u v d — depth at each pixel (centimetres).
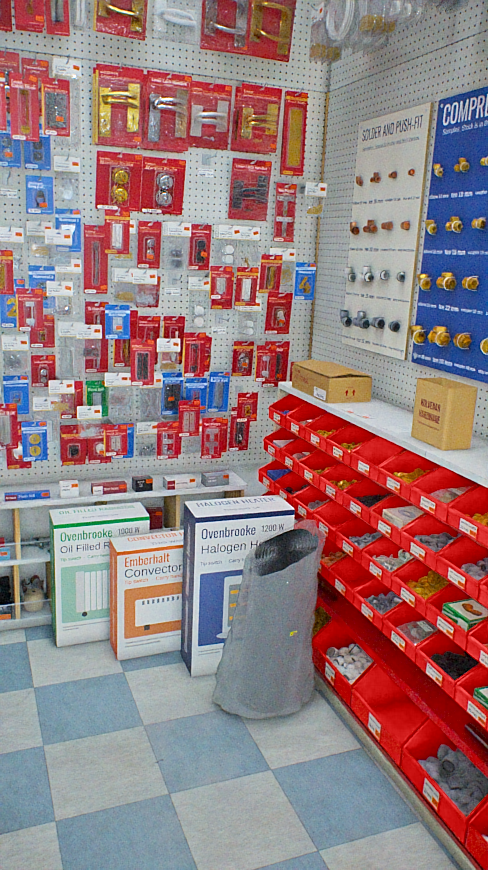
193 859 172.5
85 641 263.1
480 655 164.3
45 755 204.9
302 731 220.4
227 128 269.5
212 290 270.0
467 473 175.4
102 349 273.2
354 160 264.8
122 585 246.2
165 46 255.9
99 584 259.3
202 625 241.6
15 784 193.5
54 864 169.3
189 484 281.6
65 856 171.6
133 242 269.4
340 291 279.7
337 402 246.6
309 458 254.8
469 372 208.2
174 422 277.9
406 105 232.6
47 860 170.3
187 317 284.4
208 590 238.9
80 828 180.0
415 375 235.6
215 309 287.8
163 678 244.0
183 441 297.4
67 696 231.9
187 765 203.6
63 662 250.5
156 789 194.1
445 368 218.6
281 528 242.1
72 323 256.0
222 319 289.8
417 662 185.8
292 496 257.1
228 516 234.2
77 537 251.7
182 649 255.6
